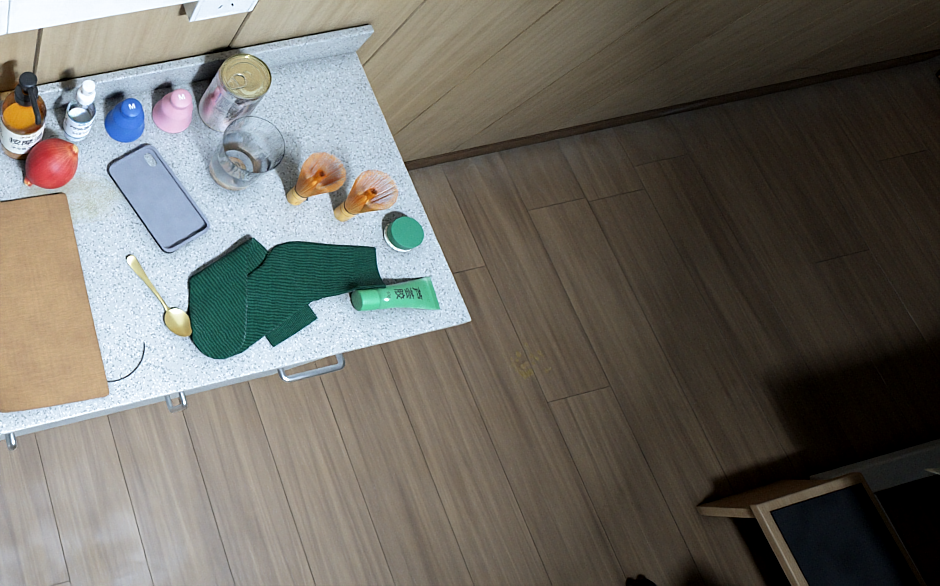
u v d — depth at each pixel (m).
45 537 1.744
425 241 1.117
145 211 1.108
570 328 1.973
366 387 1.895
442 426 1.873
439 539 1.787
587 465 1.861
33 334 1.038
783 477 1.876
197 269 1.085
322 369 1.149
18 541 1.739
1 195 1.107
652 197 2.109
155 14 0.997
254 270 1.082
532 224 2.064
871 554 1.653
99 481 1.790
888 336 2.011
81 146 1.139
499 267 2.018
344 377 1.901
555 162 2.129
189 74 1.152
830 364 1.977
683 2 1.396
